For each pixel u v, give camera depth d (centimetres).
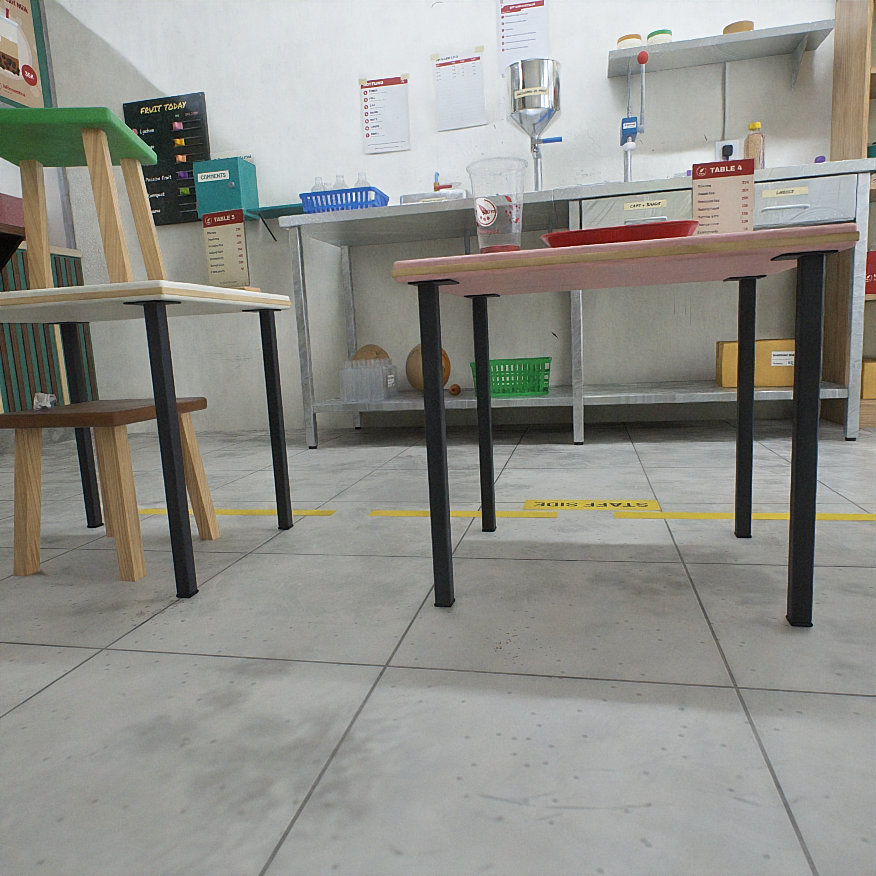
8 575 121.8
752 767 58.6
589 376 282.8
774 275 261.2
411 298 294.1
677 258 79.7
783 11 246.5
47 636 94.1
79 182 320.2
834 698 68.6
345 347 304.3
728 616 89.1
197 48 297.1
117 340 329.5
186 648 88.0
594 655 80.3
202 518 136.7
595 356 280.9
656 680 73.9
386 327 298.6
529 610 94.4
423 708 70.7
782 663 76.1
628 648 81.6
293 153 295.2
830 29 228.8
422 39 275.7
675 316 271.5
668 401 221.1
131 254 320.3
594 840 51.2
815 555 110.4
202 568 120.1
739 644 81.2
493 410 294.1
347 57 283.5
